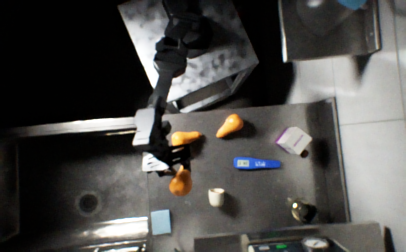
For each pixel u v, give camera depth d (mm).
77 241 1062
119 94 1944
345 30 753
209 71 1143
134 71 1957
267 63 1802
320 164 1071
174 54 773
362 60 799
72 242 1057
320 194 1064
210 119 1069
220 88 1967
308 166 1069
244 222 1050
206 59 1145
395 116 689
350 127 890
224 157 1062
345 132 922
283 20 749
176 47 760
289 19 750
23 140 1223
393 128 699
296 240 736
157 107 671
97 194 1255
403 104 661
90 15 1971
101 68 1951
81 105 1932
